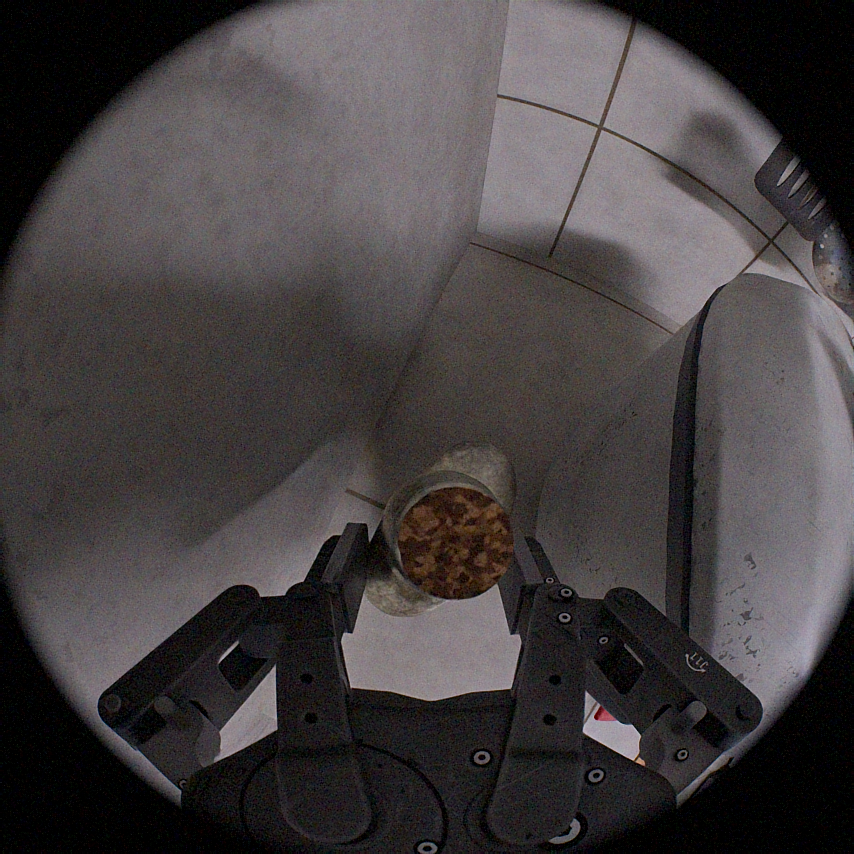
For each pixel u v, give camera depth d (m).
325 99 0.056
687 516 0.070
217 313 0.069
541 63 0.122
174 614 0.079
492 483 0.115
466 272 0.320
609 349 0.296
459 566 0.056
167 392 0.062
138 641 0.058
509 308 0.307
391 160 0.108
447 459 0.118
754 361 0.061
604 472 0.132
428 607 0.105
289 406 0.126
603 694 0.131
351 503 0.251
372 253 0.138
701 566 0.060
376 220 0.126
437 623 0.224
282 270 0.087
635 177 0.187
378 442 0.266
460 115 0.138
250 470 0.113
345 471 0.237
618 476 0.118
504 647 0.217
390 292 0.182
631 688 0.051
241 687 0.053
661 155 0.151
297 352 0.116
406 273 0.193
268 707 0.191
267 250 0.076
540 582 0.078
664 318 0.313
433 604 0.104
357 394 0.200
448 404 0.276
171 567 0.076
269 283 0.084
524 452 0.265
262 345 0.094
